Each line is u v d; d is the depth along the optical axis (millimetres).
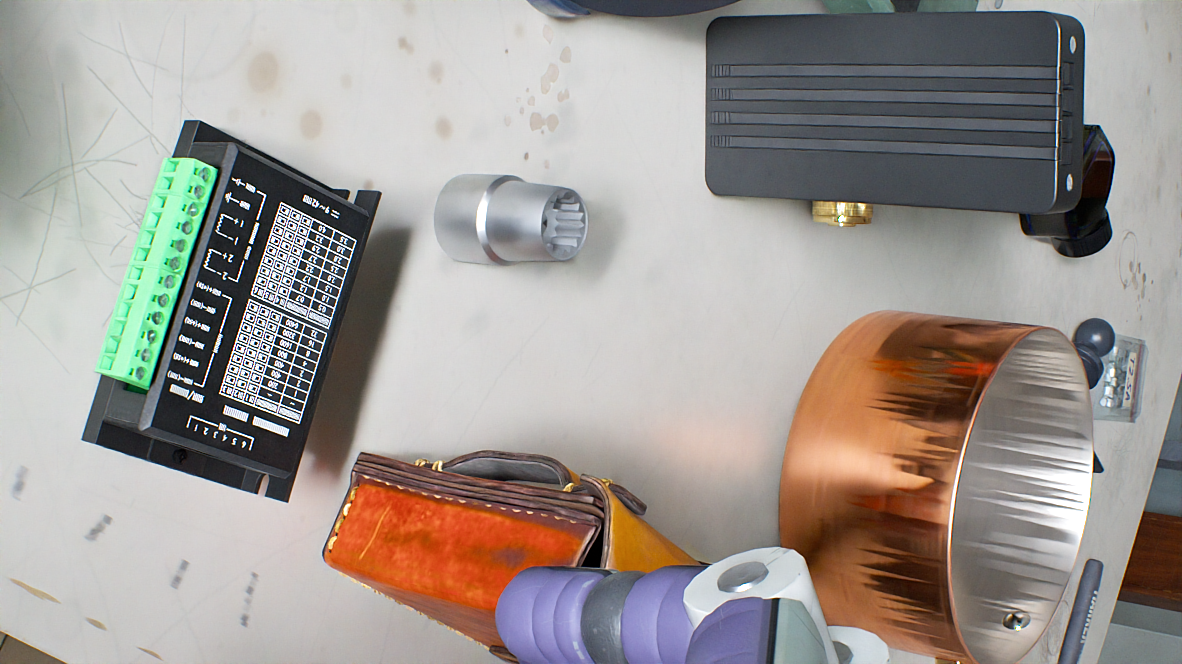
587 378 583
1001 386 775
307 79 463
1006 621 744
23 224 394
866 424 668
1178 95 1076
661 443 624
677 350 626
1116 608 2555
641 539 437
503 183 502
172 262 401
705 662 149
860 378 683
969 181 549
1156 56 1032
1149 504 2712
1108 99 966
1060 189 529
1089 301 971
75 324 410
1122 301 1020
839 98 579
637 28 583
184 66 428
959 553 792
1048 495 773
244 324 419
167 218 399
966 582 779
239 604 465
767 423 684
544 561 435
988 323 695
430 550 460
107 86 409
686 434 637
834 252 713
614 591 175
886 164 570
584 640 176
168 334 403
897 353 685
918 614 662
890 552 656
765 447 685
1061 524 766
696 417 641
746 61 604
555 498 441
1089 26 930
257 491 447
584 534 432
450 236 507
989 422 790
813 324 705
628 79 582
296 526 480
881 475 657
